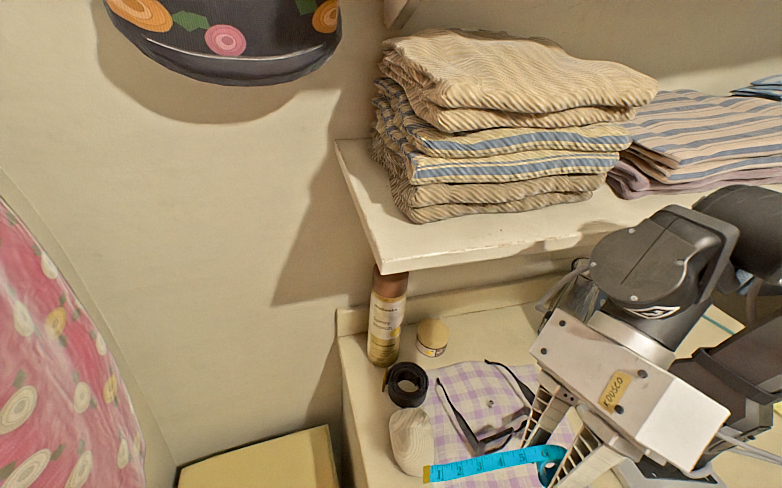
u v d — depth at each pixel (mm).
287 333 806
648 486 653
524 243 418
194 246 627
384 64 469
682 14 623
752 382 563
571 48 601
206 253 640
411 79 402
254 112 529
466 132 384
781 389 559
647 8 600
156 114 500
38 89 464
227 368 819
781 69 738
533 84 355
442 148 374
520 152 403
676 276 278
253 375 856
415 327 870
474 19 536
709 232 283
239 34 386
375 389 749
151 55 383
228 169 566
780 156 493
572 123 390
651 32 624
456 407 733
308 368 895
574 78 372
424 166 377
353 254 728
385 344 739
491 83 342
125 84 474
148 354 736
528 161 396
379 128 477
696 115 557
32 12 431
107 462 470
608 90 375
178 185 561
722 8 637
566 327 376
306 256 700
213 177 568
